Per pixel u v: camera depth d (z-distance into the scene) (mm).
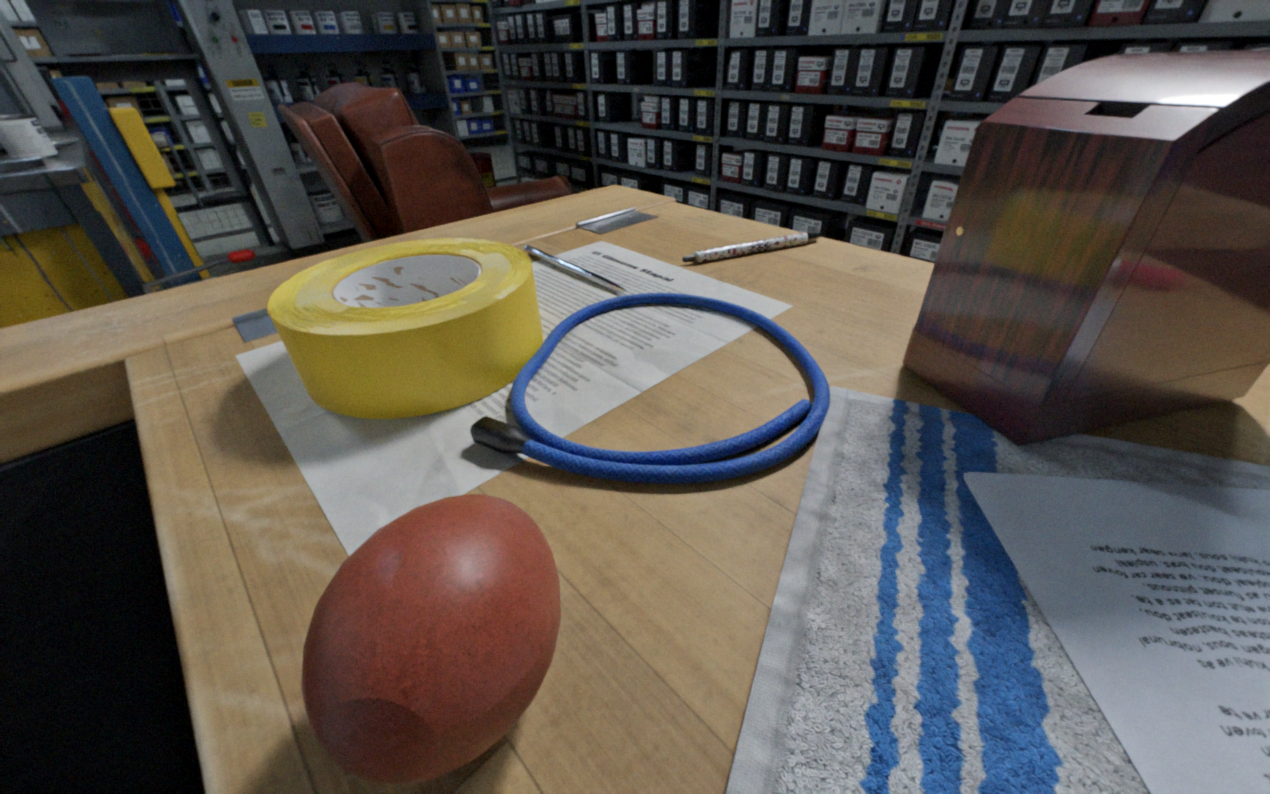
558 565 180
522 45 3768
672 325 331
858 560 175
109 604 363
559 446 224
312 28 2990
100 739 395
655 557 182
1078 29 1697
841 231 2750
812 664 146
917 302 353
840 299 359
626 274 406
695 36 2740
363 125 1167
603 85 3346
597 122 3545
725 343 310
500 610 111
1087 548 176
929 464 213
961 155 2081
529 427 234
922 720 133
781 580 169
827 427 235
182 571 181
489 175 4066
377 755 97
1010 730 131
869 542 181
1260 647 147
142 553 365
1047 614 156
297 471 223
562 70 3541
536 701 143
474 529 123
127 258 1339
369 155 1208
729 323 332
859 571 171
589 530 193
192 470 225
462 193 1222
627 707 141
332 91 1358
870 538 182
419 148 1126
